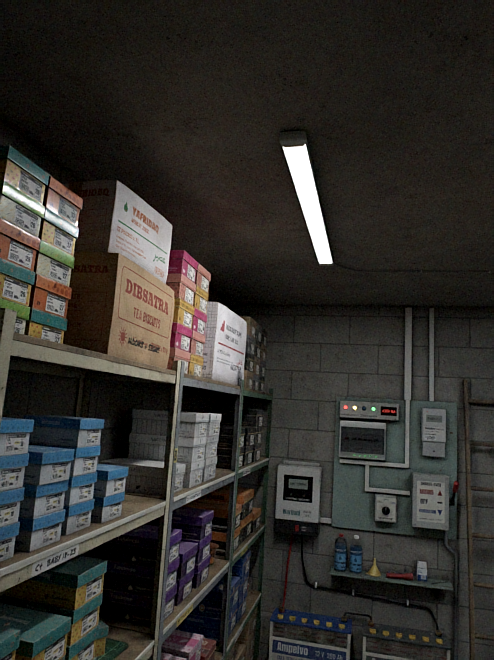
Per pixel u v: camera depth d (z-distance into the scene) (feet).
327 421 11.160
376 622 10.168
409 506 10.367
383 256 7.858
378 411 10.667
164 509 5.360
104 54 3.629
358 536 10.325
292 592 10.674
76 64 3.756
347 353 11.328
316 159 4.979
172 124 4.510
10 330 2.975
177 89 3.997
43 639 3.385
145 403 7.732
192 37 3.409
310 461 11.091
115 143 4.906
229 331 8.013
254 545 11.050
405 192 5.575
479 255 7.504
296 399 11.419
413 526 9.938
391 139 4.524
